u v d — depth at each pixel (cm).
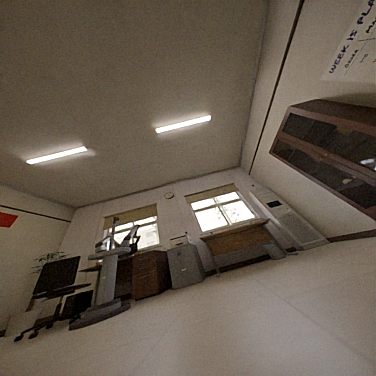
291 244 257.5
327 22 123.3
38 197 343.8
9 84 168.9
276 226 281.1
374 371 23.0
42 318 238.1
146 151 308.8
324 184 155.5
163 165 362.2
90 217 395.8
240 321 52.2
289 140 174.2
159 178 406.6
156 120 252.9
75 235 357.8
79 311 212.6
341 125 116.7
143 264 218.6
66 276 171.8
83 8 136.6
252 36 185.1
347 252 119.6
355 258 93.8
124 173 352.5
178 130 282.3
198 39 175.1
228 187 388.1
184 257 222.4
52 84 178.2
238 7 160.3
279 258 202.0
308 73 154.3
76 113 212.6
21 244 275.7
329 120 123.4
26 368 64.6
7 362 81.1
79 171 311.6
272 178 308.3
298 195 254.4
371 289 48.7
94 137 252.2
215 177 430.6
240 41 186.6
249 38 186.2
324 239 230.6
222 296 92.5
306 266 110.5
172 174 405.1
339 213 193.4
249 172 400.8
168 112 245.6
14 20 133.2
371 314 36.4
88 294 236.2
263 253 254.5
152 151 312.9
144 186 423.1
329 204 202.0
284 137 179.6
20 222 289.3
